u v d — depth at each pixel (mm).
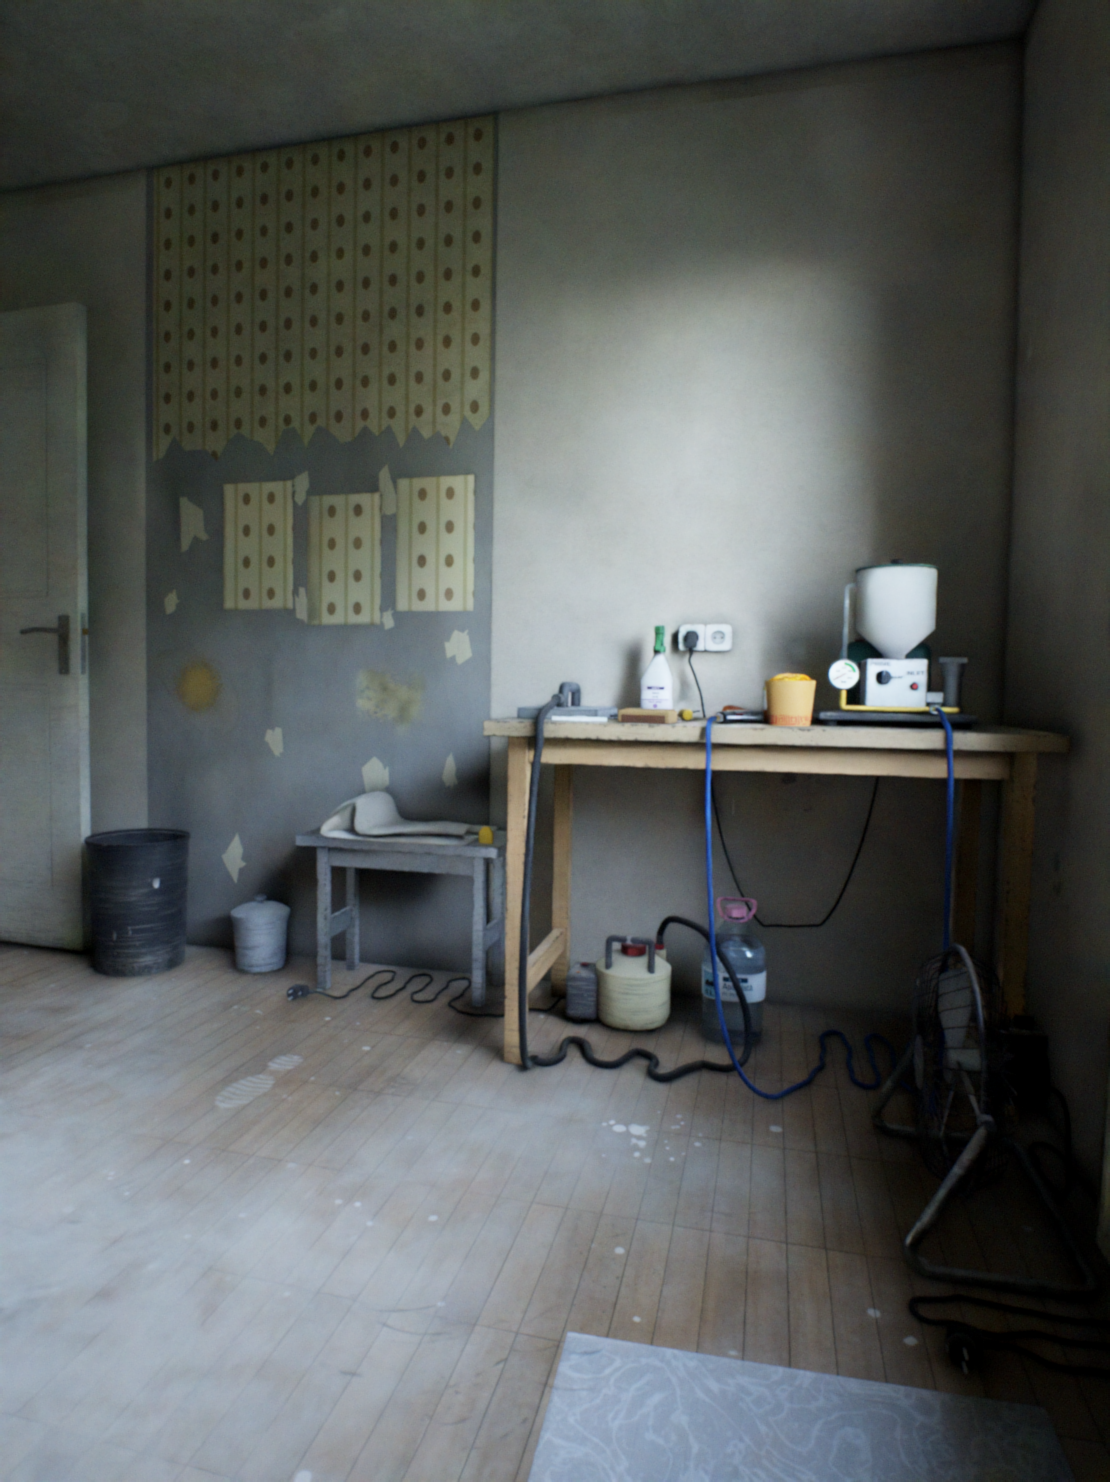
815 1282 1286
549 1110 1810
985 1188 1536
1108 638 1562
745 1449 994
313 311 2684
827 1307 1233
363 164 2621
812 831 2401
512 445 2555
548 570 2547
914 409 2284
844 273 2309
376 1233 1389
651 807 2507
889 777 2345
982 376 2240
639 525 2476
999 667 2265
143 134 2630
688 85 2382
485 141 2525
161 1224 1398
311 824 2772
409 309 2607
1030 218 2100
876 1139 1706
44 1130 1683
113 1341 1143
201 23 2174
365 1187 1518
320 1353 1133
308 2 2105
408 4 2110
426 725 2659
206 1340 1150
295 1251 1340
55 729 2767
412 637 2657
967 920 2197
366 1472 957
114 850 2535
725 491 2413
